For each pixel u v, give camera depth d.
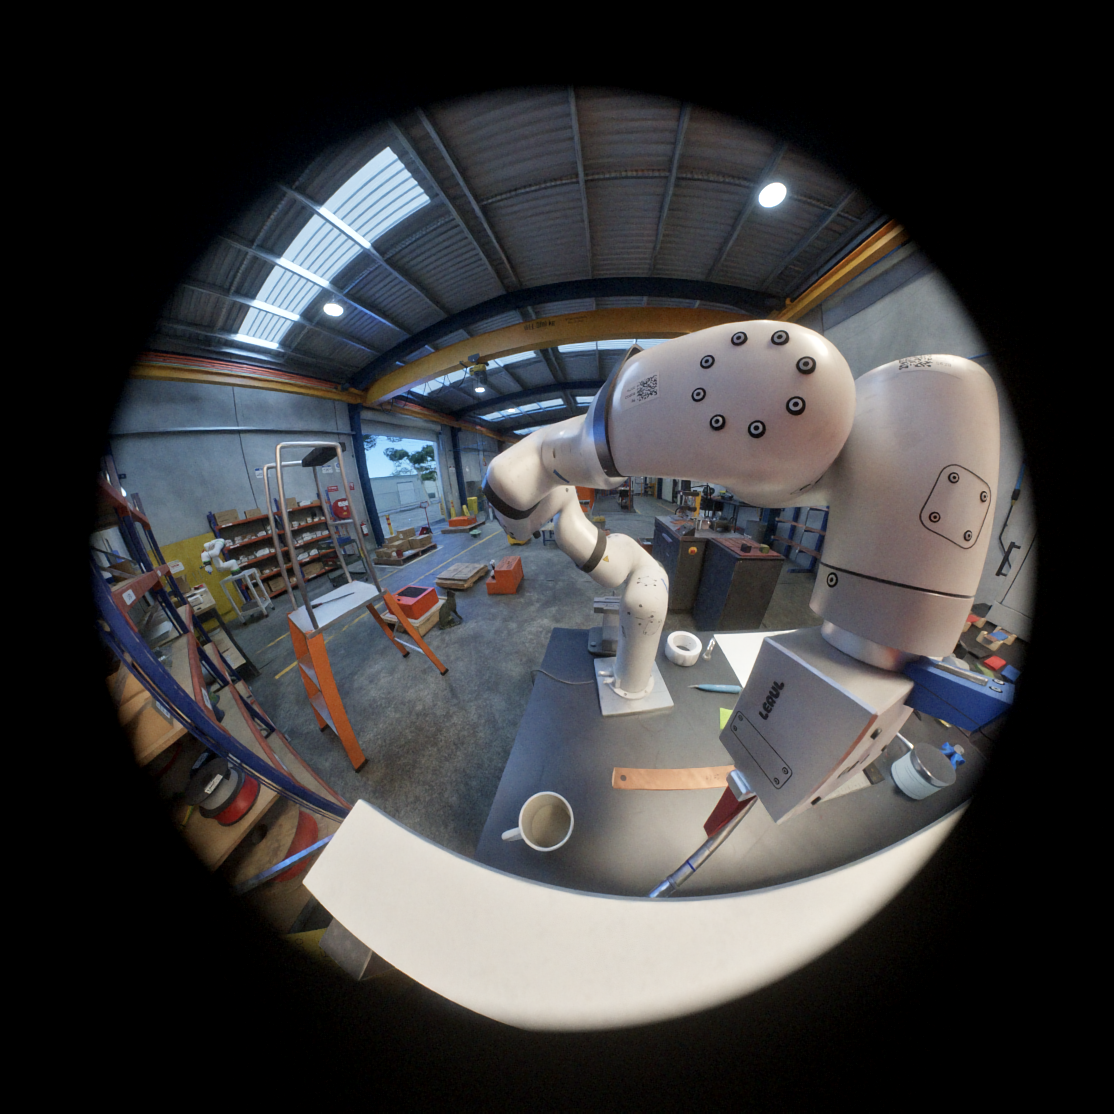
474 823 0.634
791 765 0.056
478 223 1.342
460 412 8.306
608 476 0.132
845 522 0.064
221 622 0.866
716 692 0.452
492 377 6.296
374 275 1.612
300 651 0.847
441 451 8.231
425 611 2.157
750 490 0.072
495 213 1.231
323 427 3.551
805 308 1.400
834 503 0.072
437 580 2.969
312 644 0.685
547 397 8.983
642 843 0.202
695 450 0.074
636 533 5.270
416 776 0.798
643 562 0.474
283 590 2.748
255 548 2.444
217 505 1.703
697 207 0.967
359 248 1.110
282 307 1.243
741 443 0.059
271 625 1.857
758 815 0.190
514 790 0.296
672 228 1.346
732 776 0.086
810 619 1.659
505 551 4.465
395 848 0.066
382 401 4.346
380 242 1.156
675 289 2.293
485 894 0.054
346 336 2.502
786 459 0.052
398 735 1.003
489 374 6.048
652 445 0.088
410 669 1.545
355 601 0.968
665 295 2.406
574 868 0.178
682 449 0.078
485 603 2.570
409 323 2.924
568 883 0.159
